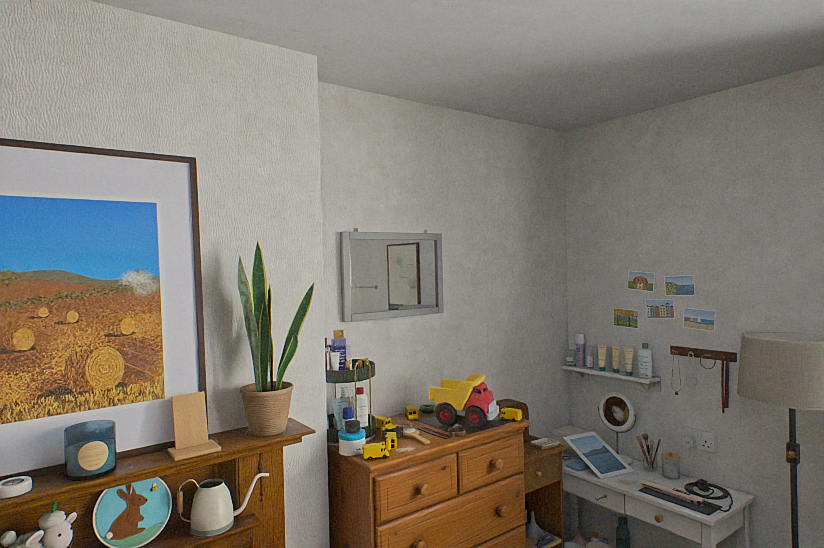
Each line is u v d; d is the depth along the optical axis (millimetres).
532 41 1844
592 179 3004
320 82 2194
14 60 1405
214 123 1707
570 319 3149
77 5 1488
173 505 1622
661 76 2234
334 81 2193
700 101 2530
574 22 1707
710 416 2534
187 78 1659
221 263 1719
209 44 1699
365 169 2323
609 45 1897
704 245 2532
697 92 2465
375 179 2354
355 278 2274
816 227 2184
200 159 1681
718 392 2502
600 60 2036
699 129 2536
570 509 3114
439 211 2573
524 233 2936
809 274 2208
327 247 2212
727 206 2448
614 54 1981
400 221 2435
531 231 2970
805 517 2247
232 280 1740
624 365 2880
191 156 1665
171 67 1631
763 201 2332
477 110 2657
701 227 2541
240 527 1613
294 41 1798
